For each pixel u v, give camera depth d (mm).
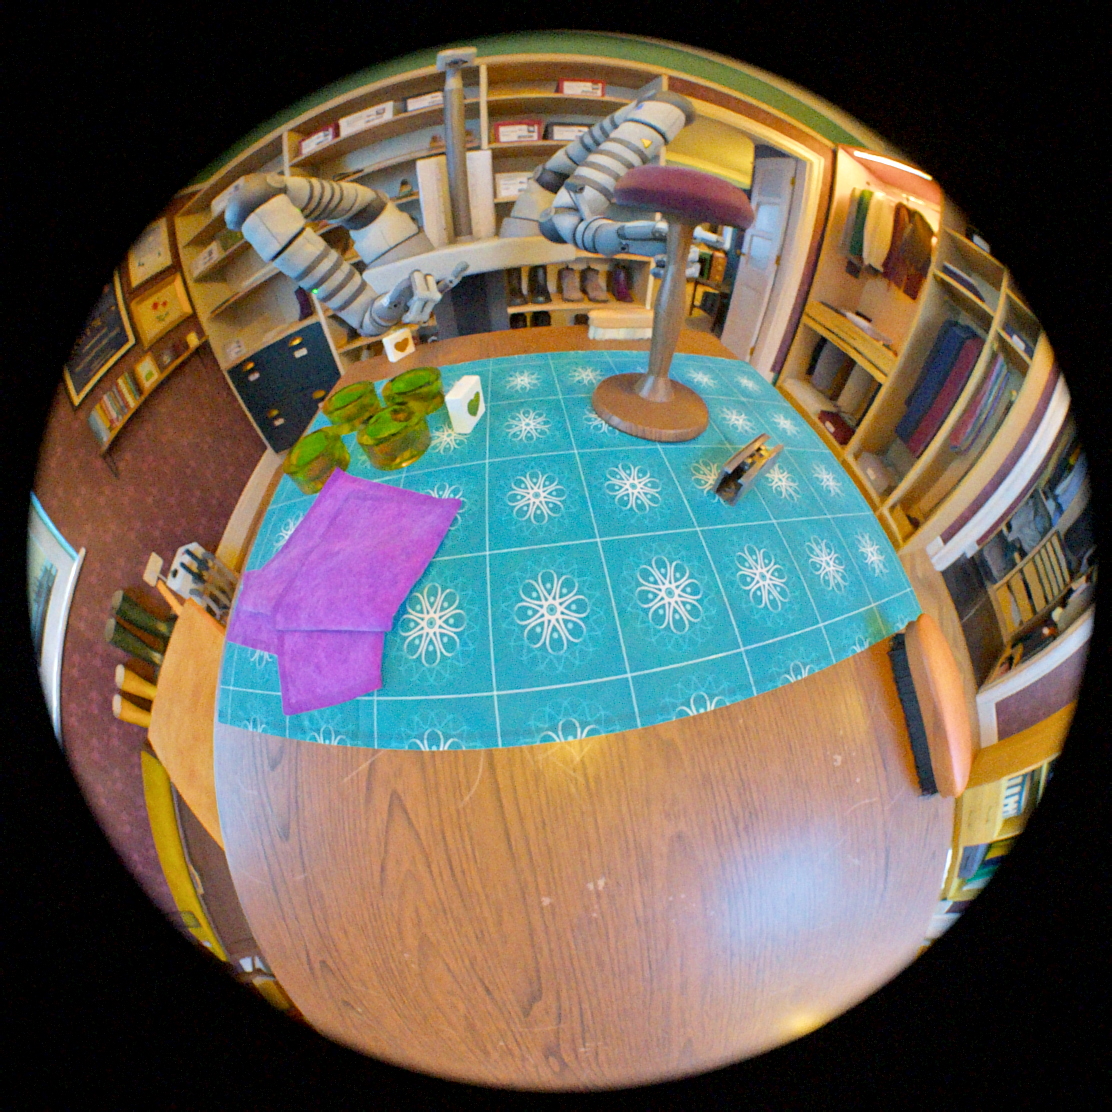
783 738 166
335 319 1152
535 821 148
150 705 489
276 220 136
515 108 370
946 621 1048
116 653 355
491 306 843
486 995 67
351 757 161
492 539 246
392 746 167
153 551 670
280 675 181
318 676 183
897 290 831
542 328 482
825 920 73
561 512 260
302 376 1275
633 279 1360
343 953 67
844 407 1599
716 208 115
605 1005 62
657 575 230
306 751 158
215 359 901
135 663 464
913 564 1267
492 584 227
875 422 1332
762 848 127
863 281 1070
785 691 182
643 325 435
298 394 1351
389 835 136
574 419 326
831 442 1728
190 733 267
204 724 286
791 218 923
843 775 143
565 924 109
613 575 230
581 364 397
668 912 110
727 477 267
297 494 282
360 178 574
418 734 173
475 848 137
